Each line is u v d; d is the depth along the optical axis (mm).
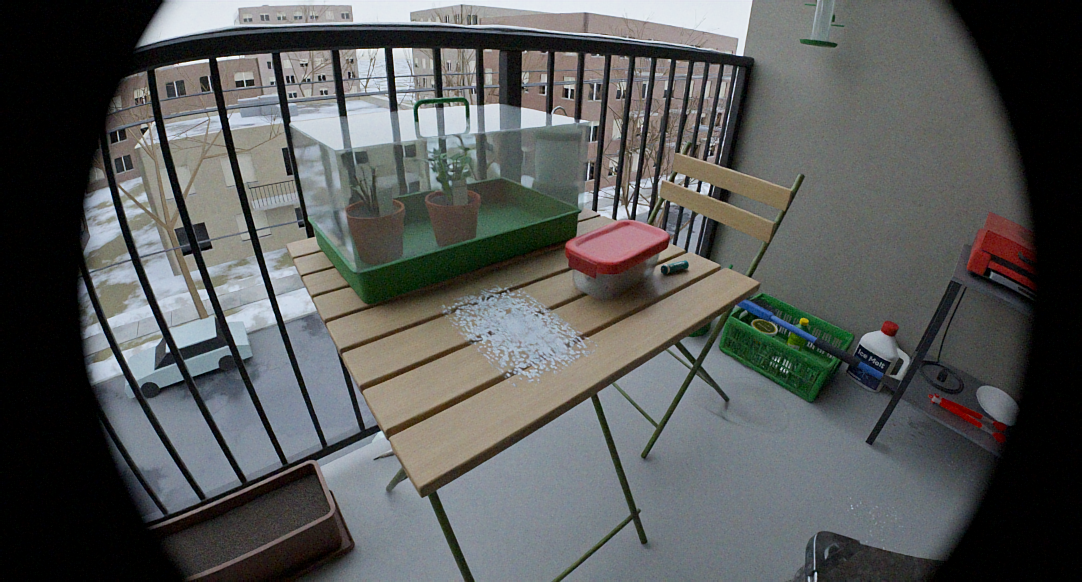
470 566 912
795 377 1532
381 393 414
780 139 1626
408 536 962
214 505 817
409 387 424
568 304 577
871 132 1363
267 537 803
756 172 1745
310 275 612
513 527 1004
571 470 1159
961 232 1221
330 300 556
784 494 1099
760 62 1591
